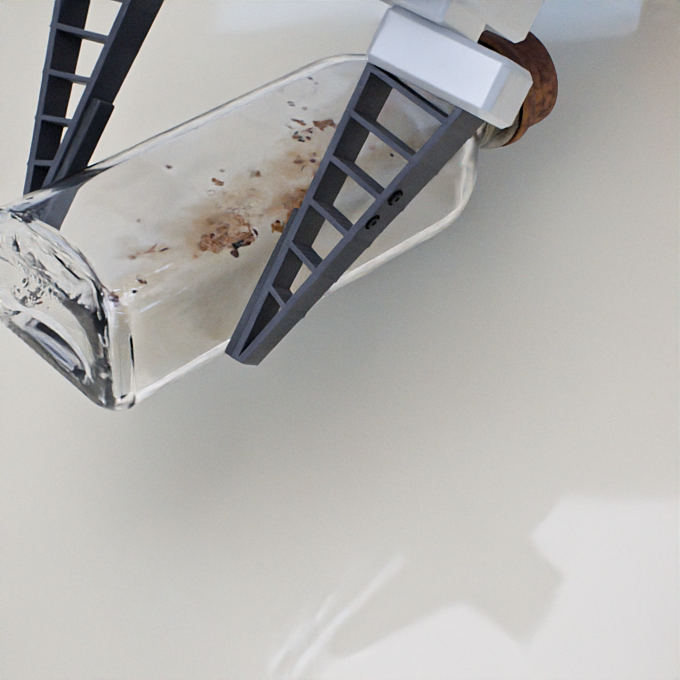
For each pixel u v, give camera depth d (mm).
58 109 386
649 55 490
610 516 427
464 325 456
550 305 456
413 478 437
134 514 440
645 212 466
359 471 440
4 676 424
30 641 427
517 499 432
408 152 347
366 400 449
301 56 503
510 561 424
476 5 347
